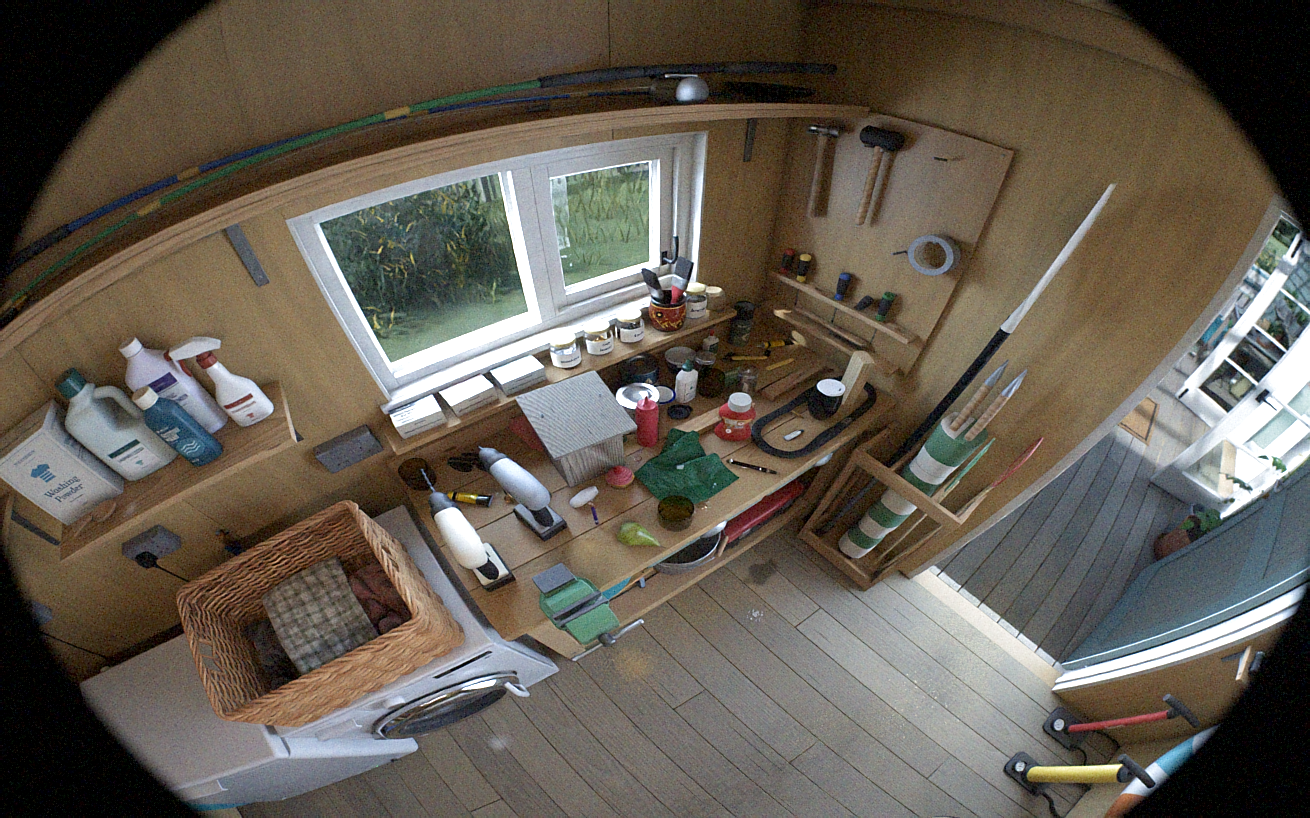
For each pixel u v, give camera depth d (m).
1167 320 0.655
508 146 0.760
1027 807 0.966
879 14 0.695
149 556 0.740
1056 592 1.690
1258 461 1.468
